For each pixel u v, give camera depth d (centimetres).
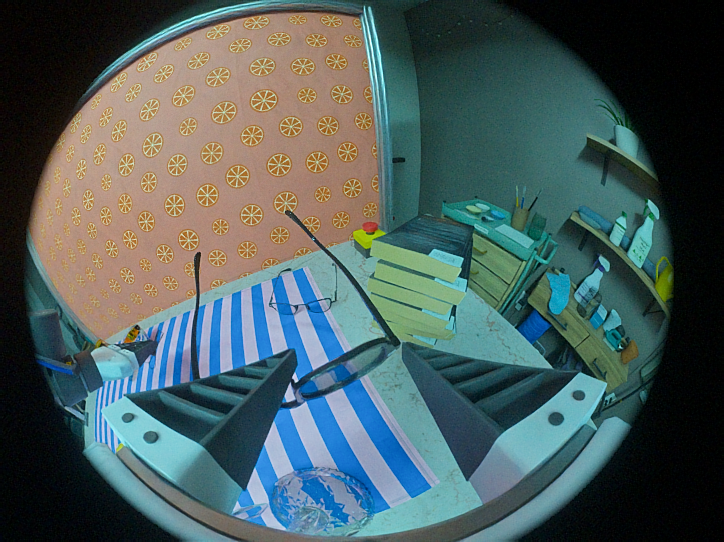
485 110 51.5
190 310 37.6
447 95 63.8
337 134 34.8
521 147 47.5
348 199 46.9
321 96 27.1
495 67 25.5
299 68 20.4
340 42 17.1
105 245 18.4
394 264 21.7
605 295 25.3
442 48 36.6
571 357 39.6
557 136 26.1
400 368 24.8
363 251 46.7
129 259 25.3
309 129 31.7
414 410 19.3
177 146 20.2
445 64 46.2
